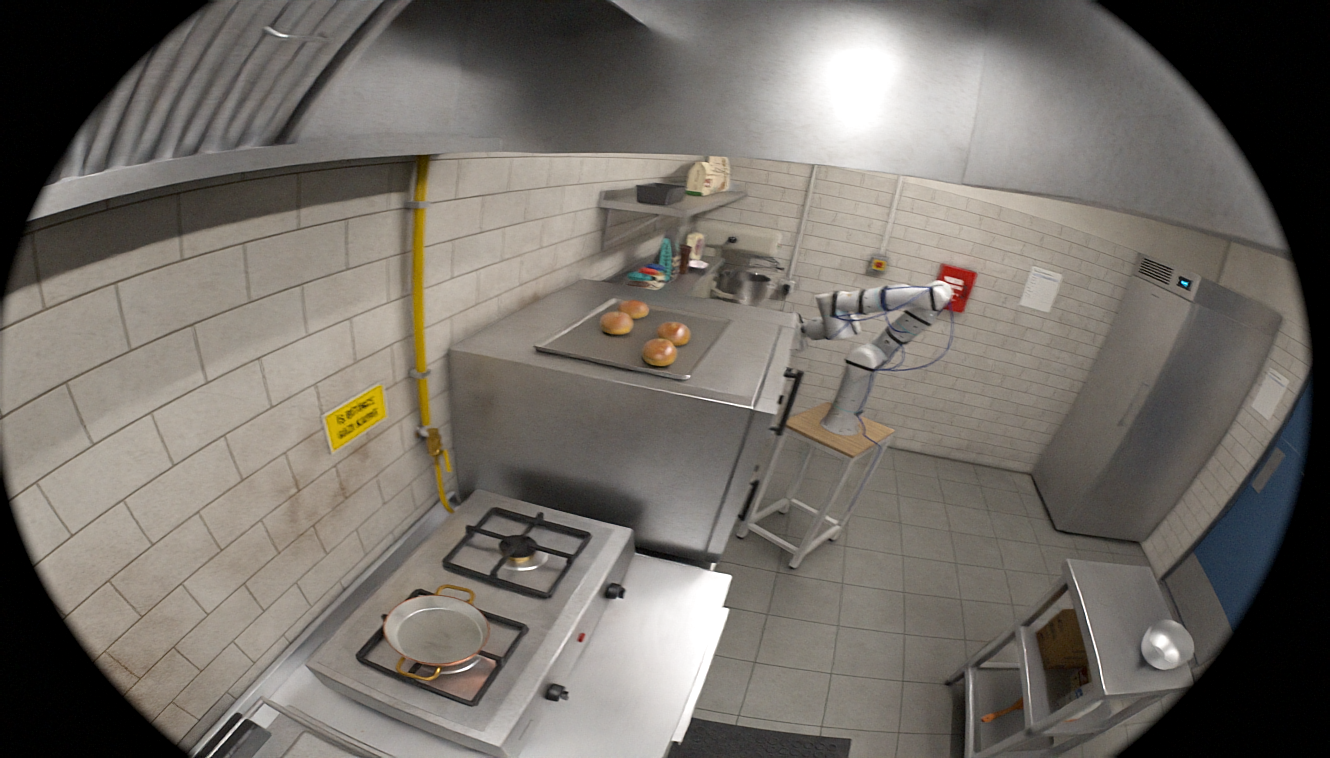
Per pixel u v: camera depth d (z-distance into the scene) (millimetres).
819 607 2169
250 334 636
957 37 577
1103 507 2534
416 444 1151
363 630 809
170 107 280
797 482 2658
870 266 2966
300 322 728
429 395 1152
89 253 349
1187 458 2216
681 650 1020
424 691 712
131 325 438
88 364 388
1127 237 2410
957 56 597
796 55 670
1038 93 400
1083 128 313
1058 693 1125
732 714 1607
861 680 1767
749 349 1343
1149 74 195
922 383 3292
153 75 234
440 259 1031
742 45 681
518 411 1201
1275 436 1597
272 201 587
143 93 243
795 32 648
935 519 2831
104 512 424
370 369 932
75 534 374
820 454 3406
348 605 962
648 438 1149
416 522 1223
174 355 515
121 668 398
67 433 368
